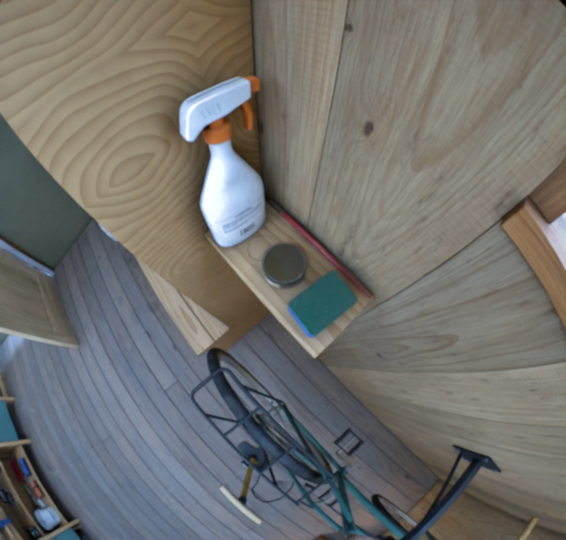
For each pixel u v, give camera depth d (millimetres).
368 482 1117
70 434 1115
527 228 104
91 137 154
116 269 1657
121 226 267
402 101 139
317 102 207
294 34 151
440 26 67
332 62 154
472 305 209
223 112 201
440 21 63
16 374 1213
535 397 154
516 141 83
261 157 379
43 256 1458
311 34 141
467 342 246
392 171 201
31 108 81
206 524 967
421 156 163
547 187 83
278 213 443
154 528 888
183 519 966
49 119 104
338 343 796
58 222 1476
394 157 187
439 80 101
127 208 256
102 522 801
